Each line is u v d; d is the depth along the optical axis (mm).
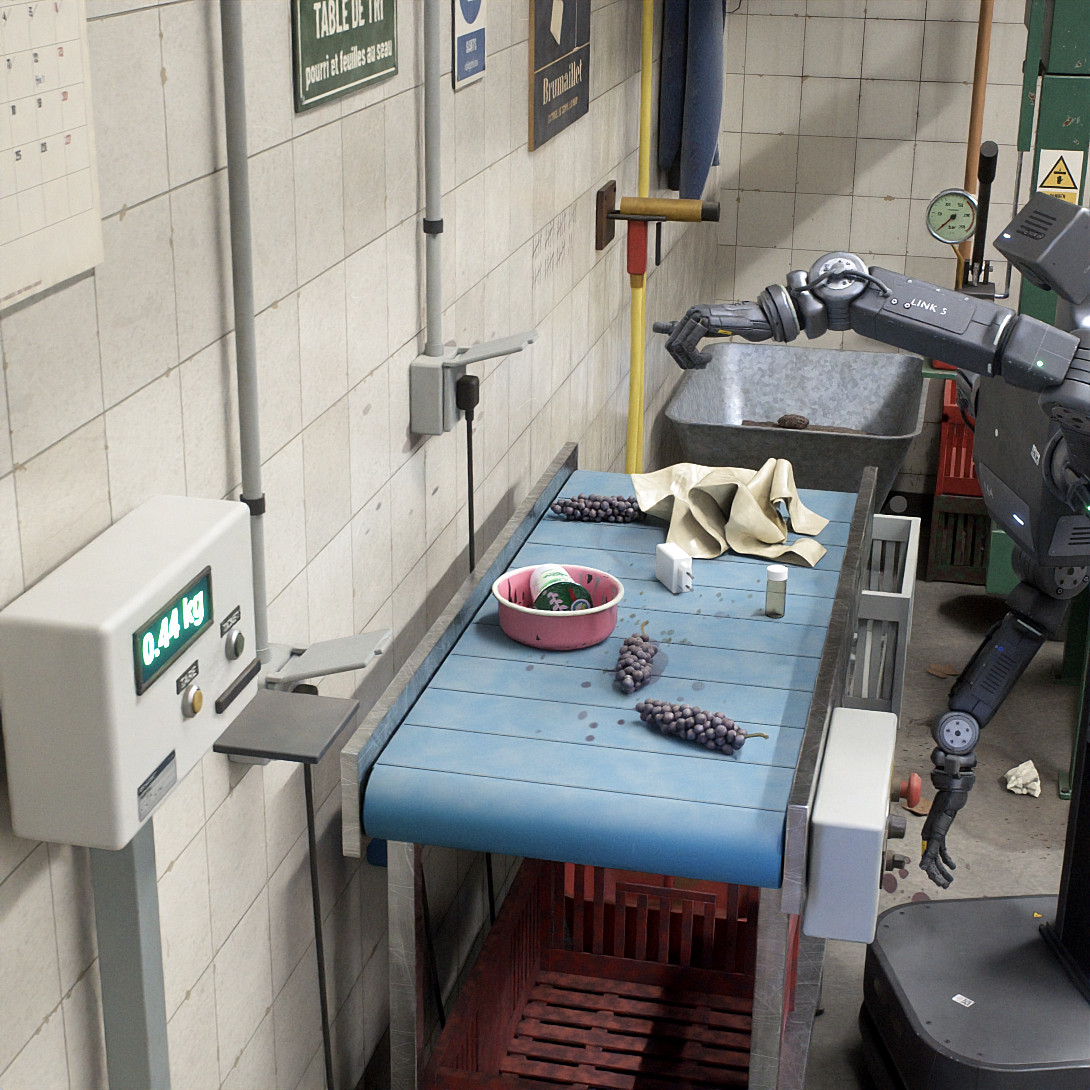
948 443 4821
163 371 1646
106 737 1352
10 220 1348
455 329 2583
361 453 2221
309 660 1867
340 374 2119
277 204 1880
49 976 1535
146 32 1552
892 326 2062
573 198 3266
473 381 2407
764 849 1927
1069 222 2338
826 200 5097
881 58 4940
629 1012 2796
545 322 3137
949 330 2035
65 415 1472
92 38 1459
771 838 1929
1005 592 3994
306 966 2194
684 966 2840
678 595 2507
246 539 1572
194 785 1804
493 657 2310
